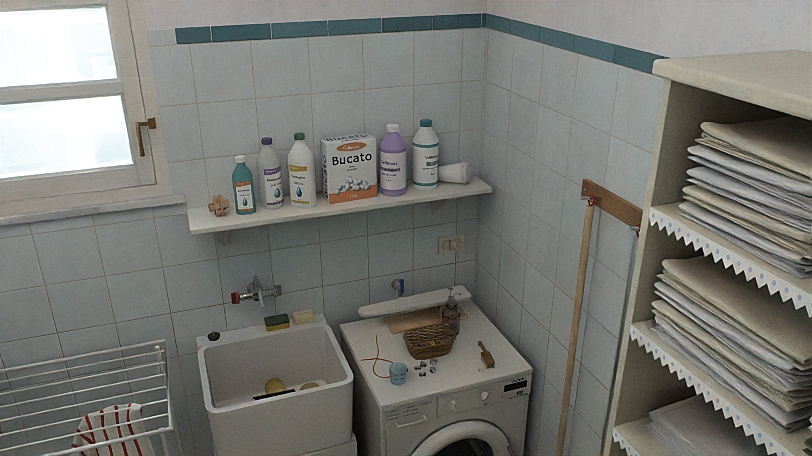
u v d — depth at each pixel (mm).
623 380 1463
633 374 1467
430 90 2548
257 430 2277
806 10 1271
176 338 2581
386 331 2685
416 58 2477
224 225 2258
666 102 1205
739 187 1100
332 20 2311
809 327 1118
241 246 2526
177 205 2378
